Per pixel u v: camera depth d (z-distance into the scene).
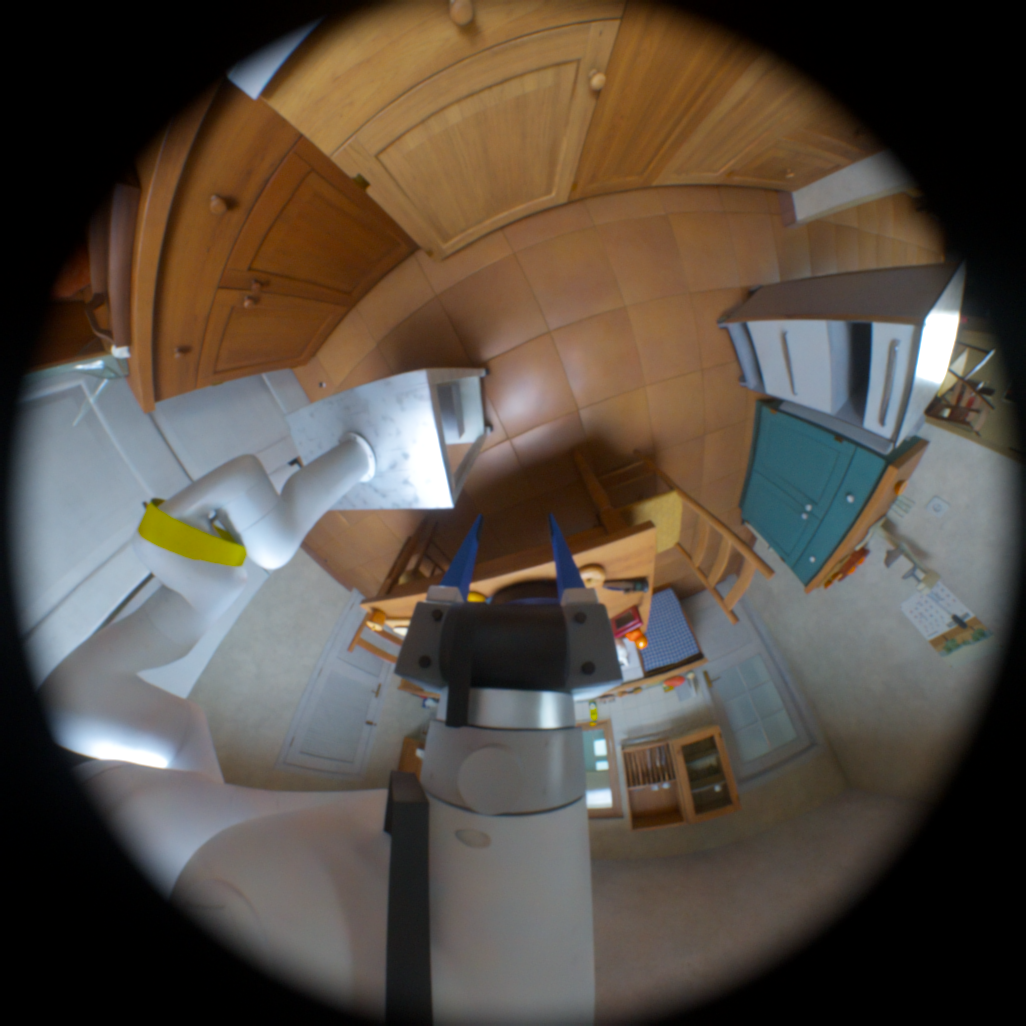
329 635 1.629
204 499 0.095
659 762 0.894
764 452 0.811
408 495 0.475
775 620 1.129
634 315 0.675
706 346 0.685
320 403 0.331
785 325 0.281
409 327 0.739
